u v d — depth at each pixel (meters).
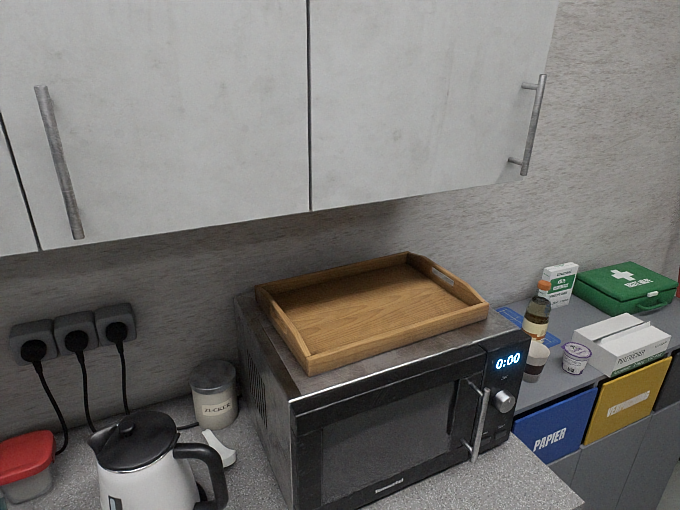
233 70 0.580
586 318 1.497
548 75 1.247
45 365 0.958
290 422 0.726
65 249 0.887
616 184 1.572
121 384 1.051
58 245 0.571
